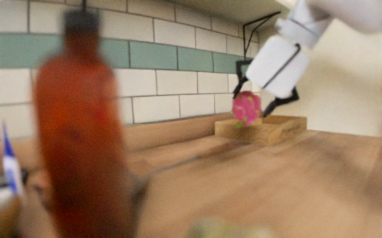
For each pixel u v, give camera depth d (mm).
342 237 143
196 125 591
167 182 292
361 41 481
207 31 607
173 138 544
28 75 337
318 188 235
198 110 608
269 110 403
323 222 168
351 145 408
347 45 515
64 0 363
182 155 428
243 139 523
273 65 348
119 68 453
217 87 650
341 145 416
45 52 352
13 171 205
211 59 625
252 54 760
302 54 321
